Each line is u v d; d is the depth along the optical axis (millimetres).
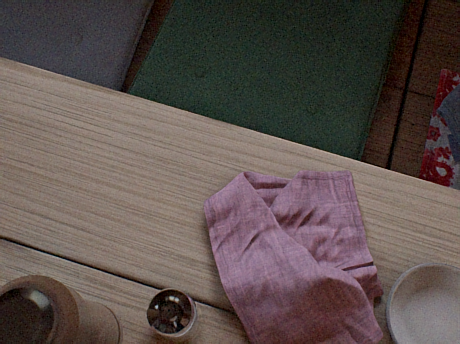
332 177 502
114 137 513
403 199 497
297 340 439
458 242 484
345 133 818
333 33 877
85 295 463
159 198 493
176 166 504
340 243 480
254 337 446
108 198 493
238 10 885
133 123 519
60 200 491
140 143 512
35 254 474
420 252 481
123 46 863
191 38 867
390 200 497
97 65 847
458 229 489
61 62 848
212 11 883
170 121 520
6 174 499
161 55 858
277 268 441
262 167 506
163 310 375
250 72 847
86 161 504
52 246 477
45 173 500
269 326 438
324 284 425
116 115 521
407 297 458
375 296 461
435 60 896
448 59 897
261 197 491
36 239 478
